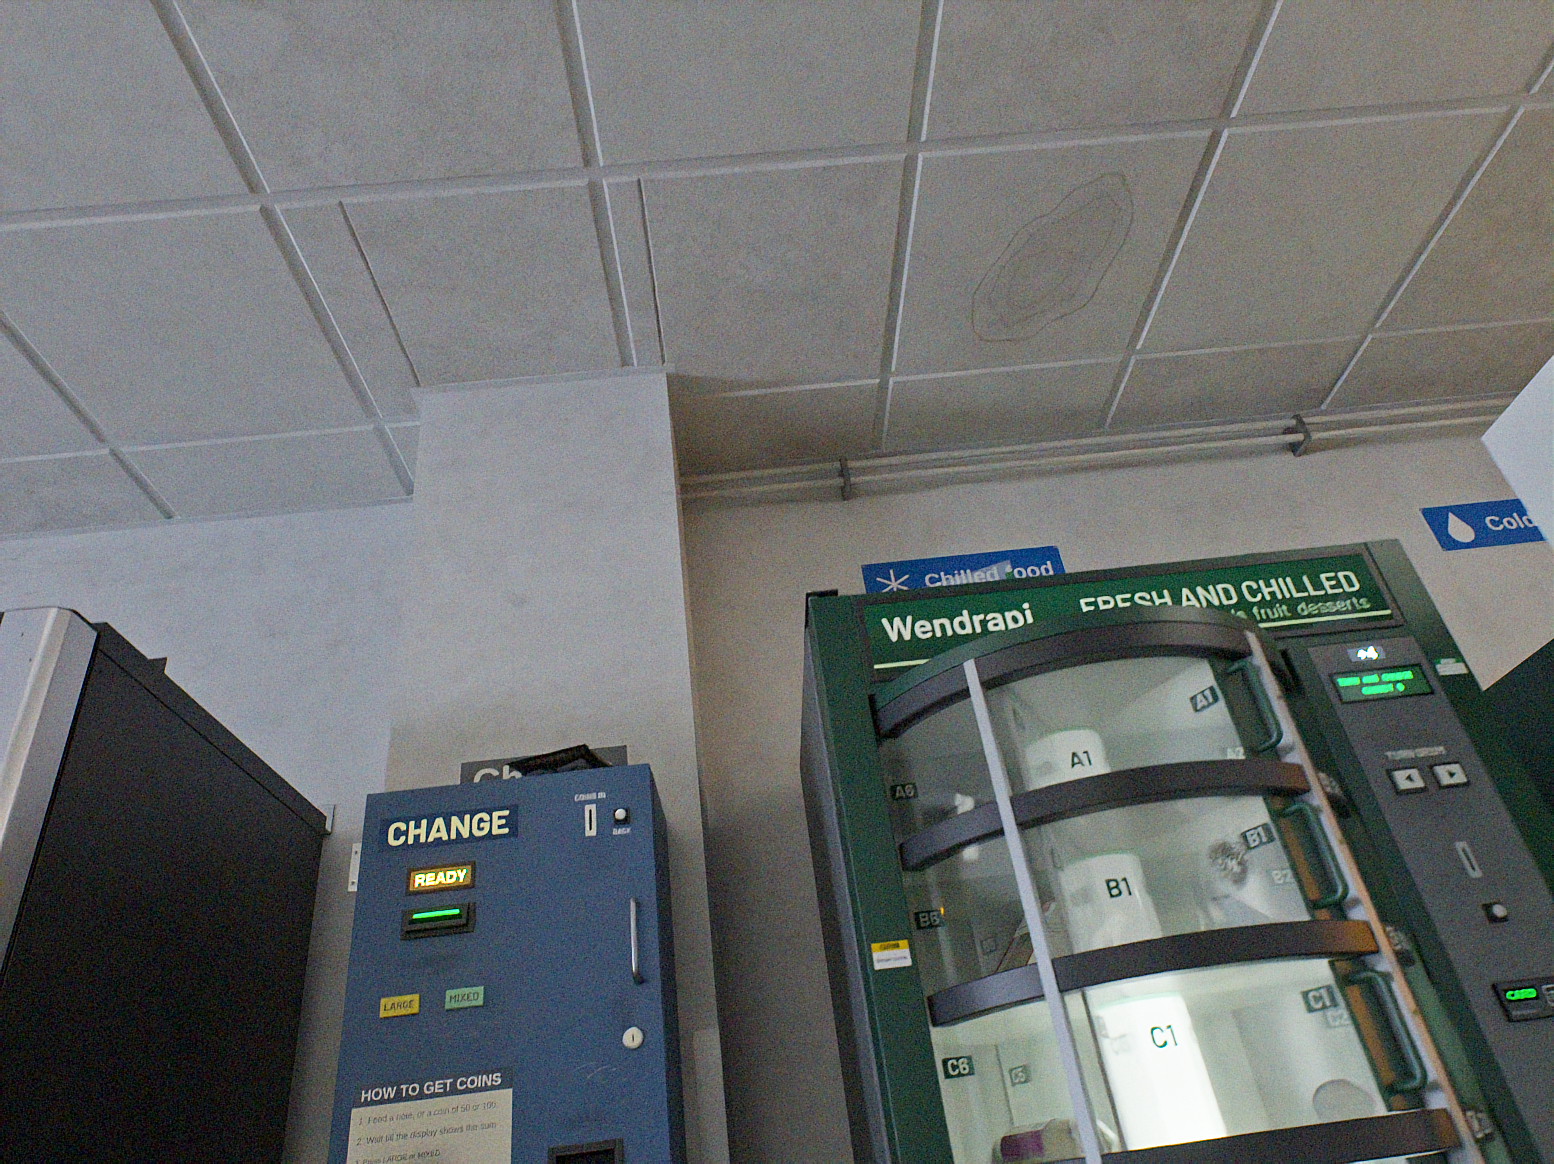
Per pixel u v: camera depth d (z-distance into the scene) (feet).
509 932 4.485
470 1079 4.164
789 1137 5.880
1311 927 3.561
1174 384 8.290
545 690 6.084
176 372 6.971
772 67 5.618
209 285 6.403
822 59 5.612
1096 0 5.510
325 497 8.262
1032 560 8.046
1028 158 6.305
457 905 4.539
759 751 7.193
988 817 3.984
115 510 8.102
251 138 5.617
